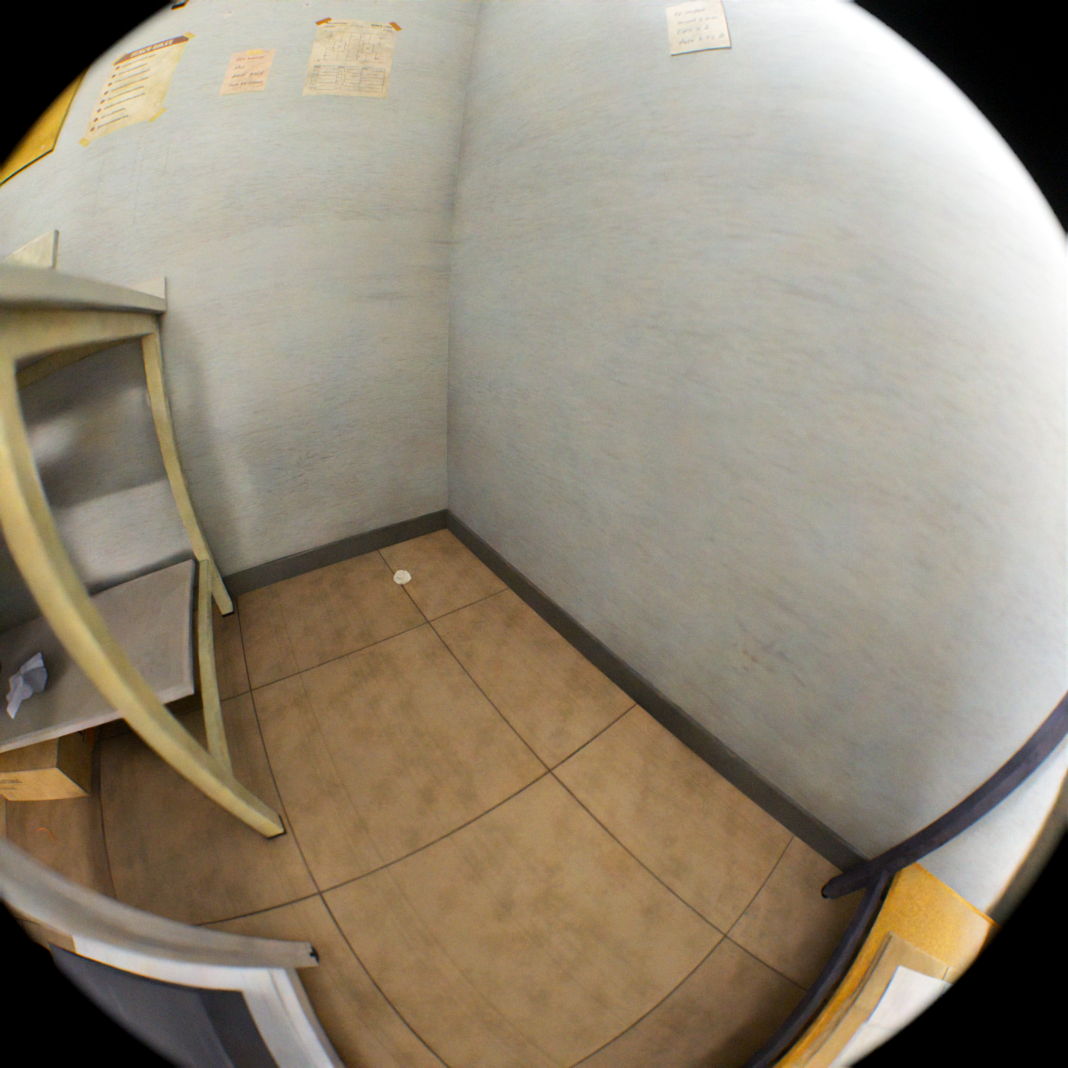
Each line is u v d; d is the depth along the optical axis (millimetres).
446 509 1221
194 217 415
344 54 322
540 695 745
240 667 701
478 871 439
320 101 397
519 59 390
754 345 382
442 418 1065
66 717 285
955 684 223
